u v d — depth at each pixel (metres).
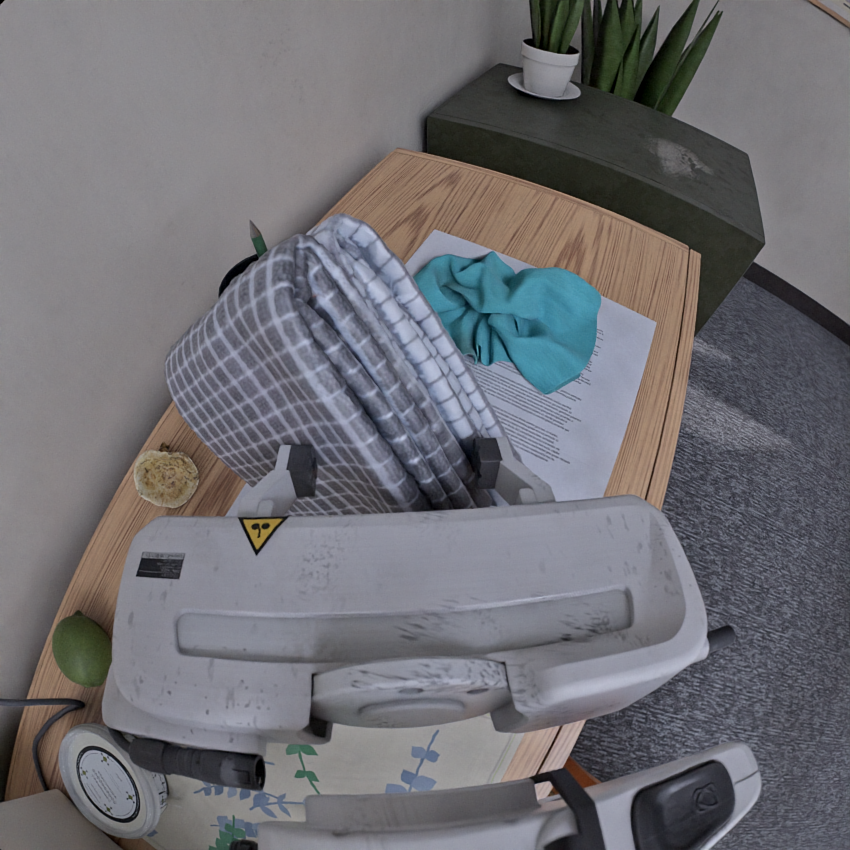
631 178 0.597
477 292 0.441
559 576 0.129
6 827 0.111
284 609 0.116
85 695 0.279
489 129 0.637
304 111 0.421
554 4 0.525
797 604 0.977
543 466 0.389
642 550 0.136
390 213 0.530
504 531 0.142
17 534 0.273
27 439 0.268
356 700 0.098
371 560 0.131
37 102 0.149
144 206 0.299
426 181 0.562
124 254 0.305
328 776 0.273
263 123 0.376
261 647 0.109
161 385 0.423
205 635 0.109
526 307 0.425
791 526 1.083
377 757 0.283
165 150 0.287
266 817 0.251
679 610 0.112
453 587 0.126
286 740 0.103
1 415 0.234
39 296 0.237
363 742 0.288
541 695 0.094
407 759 0.283
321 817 0.071
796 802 0.677
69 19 0.124
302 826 0.070
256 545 0.132
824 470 1.161
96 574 0.333
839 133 0.776
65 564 0.345
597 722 0.884
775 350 1.369
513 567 0.132
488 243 0.507
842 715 0.787
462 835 0.056
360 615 0.119
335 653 0.110
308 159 0.479
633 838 0.057
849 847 0.490
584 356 0.425
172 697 0.090
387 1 0.407
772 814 0.678
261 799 0.258
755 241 0.560
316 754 0.281
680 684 0.912
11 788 0.201
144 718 0.093
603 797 0.065
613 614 0.121
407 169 0.576
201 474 0.381
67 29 0.129
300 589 0.122
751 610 0.983
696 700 0.888
